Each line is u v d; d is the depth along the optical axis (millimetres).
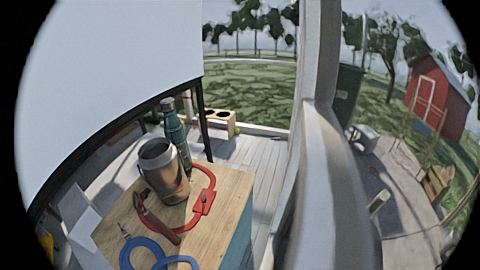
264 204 1065
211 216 372
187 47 729
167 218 348
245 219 508
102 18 199
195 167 537
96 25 192
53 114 137
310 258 73
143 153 355
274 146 1690
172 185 357
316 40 270
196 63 859
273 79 5428
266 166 1422
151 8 384
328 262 67
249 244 792
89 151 305
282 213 641
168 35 557
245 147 1674
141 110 546
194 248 285
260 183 1245
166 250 264
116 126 425
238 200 423
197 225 343
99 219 454
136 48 412
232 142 1755
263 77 5969
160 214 354
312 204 112
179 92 790
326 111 283
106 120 363
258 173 1345
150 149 384
